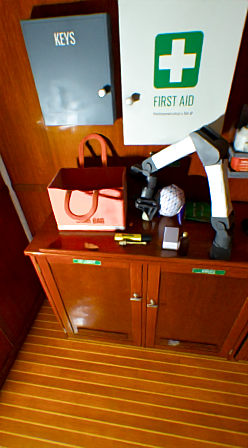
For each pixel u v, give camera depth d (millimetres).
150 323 1199
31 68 857
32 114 1053
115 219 993
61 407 1263
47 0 788
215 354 1306
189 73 742
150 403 1257
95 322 1293
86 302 1175
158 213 1118
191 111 810
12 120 1085
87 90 875
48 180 1266
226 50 693
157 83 773
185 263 857
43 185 1285
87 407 1257
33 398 1302
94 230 1039
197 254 889
